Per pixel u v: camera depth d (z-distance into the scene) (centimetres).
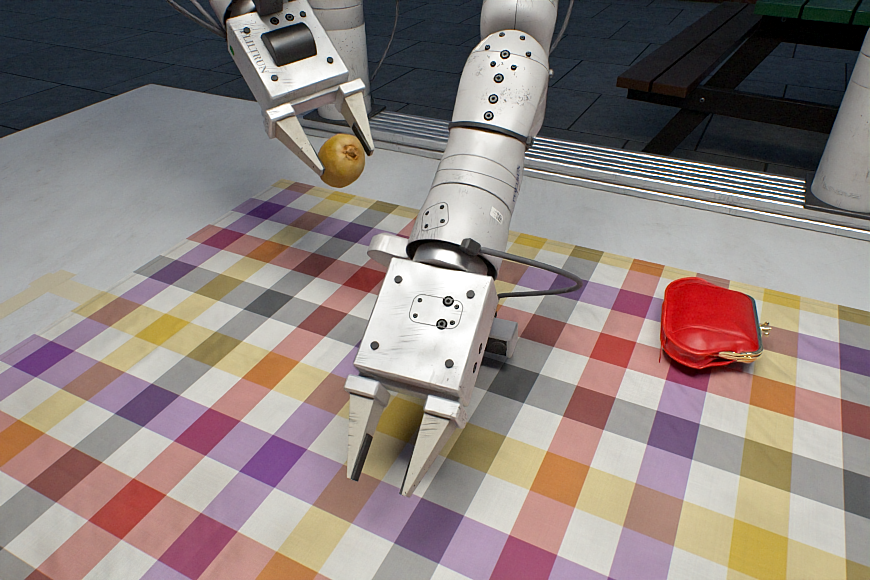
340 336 62.9
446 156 49.6
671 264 72.8
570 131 306.9
